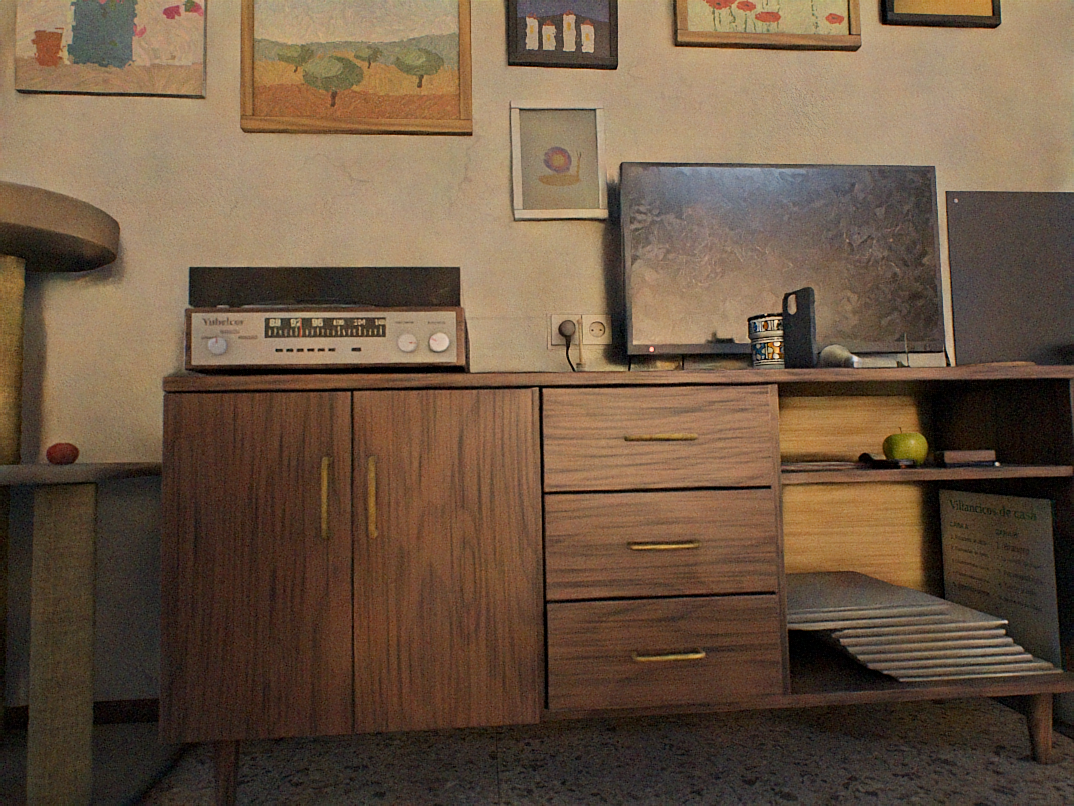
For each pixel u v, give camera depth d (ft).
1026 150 5.645
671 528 3.786
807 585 4.710
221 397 3.634
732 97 5.466
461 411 3.732
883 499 5.285
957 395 5.073
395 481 3.680
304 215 5.132
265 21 5.134
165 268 5.025
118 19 5.045
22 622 4.796
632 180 4.945
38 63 4.979
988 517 4.708
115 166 5.042
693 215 4.965
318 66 5.147
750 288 4.966
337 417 3.676
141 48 5.045
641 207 4.937
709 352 4.914
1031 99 5.678
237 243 5.079
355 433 3.679
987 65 5.665
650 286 4.906
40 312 4.935
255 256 5.084
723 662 3.763
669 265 4.927
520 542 3.714
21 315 4.385
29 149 5.000
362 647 3.612
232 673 3.552
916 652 4.053
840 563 5.225
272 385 3.659
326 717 3.576
